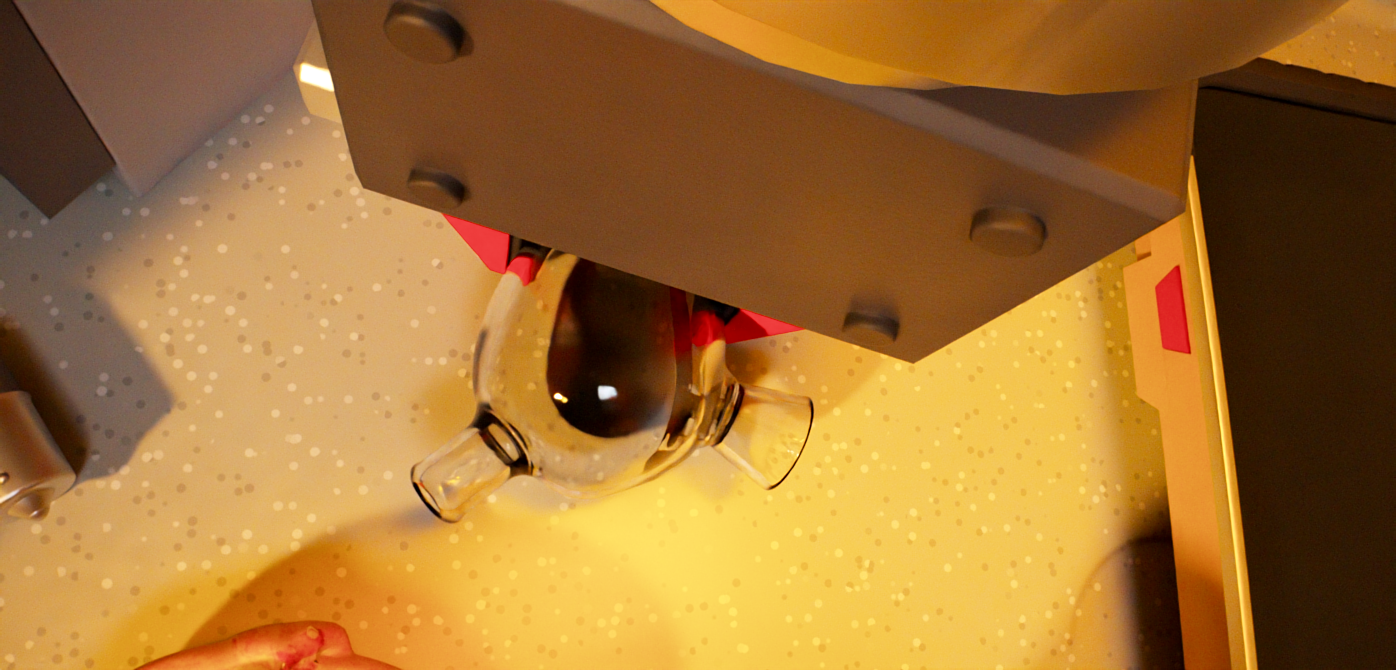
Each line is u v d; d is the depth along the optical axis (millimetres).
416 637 178
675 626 191
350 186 193
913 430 214
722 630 193
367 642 175
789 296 112
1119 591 220
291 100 193
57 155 149
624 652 187
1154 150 76
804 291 110
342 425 182
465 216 114
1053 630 213
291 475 178
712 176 89
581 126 87
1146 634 219
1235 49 54
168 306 178
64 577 164
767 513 201
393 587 178
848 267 101
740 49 69
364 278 189
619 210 101
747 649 194
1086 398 229
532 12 72
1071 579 217
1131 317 222
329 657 153
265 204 187
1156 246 214
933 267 96
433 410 187
